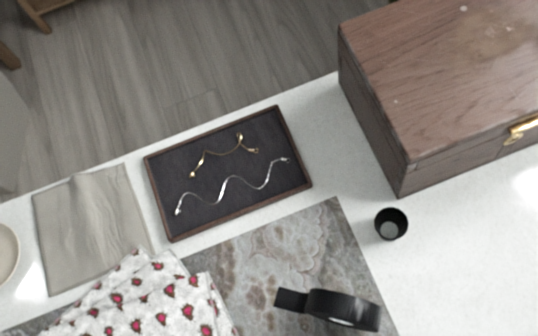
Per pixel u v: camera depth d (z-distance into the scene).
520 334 0.624
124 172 0.754
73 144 1.796
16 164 1.765
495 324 0.631
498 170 0.698
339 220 0.695
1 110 1.697
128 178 0.750
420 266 0.664
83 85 1.877
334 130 0.744
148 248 0.707
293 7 1.899
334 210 0.700
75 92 1.870
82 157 1.774
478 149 0.623
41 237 0.729
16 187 1.761
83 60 1.916
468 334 0.630
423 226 0.682
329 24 1.856
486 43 0.608
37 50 1.954
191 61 1.863
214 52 1.866
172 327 0.637
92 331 0.647
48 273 0.712
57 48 1.948
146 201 0.736
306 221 0.699
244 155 0.739
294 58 1.822
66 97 1.867
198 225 0.709
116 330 0.644
